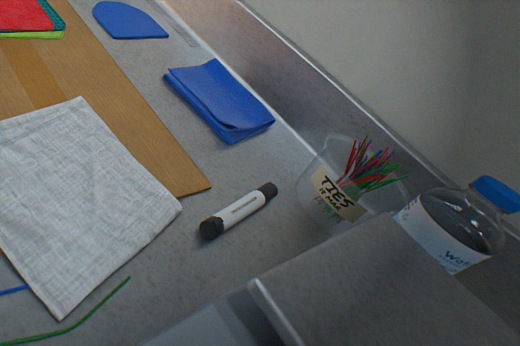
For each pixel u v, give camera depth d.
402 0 0.617
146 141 0.515
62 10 0.676
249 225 0.486
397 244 0.374
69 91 0.526
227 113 0.640
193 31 0.834
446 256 0.397
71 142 0.453
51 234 0.361
